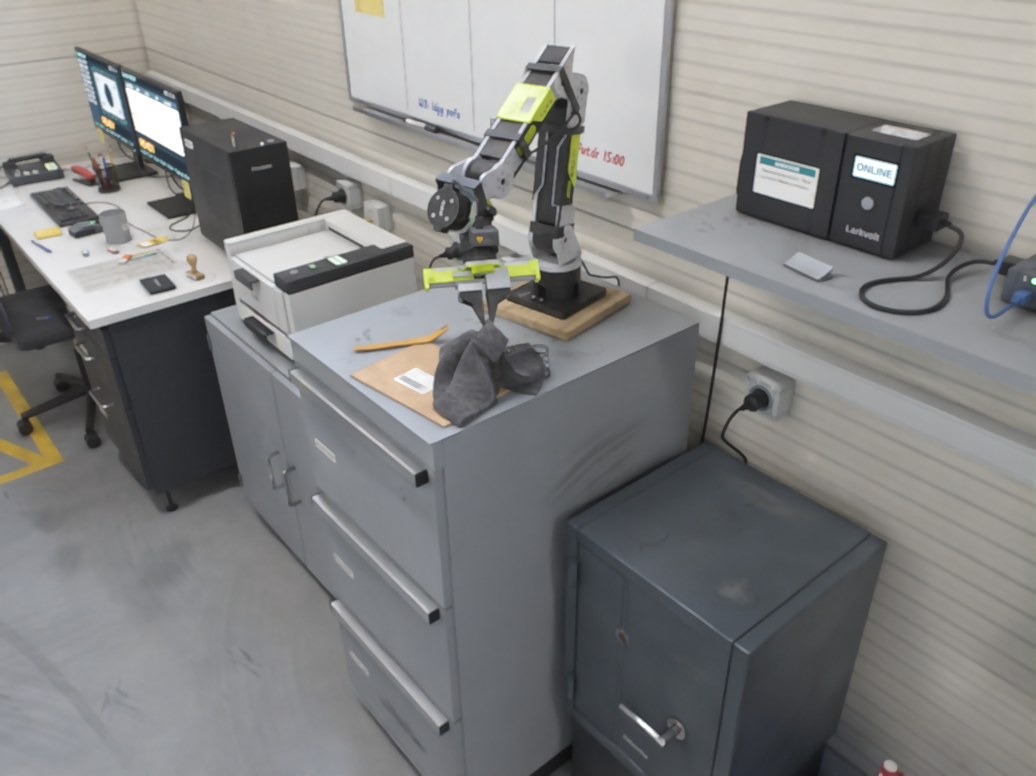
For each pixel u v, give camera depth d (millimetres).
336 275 2120
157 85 2853
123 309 2430
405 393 1422
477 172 1381
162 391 2614
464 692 1620
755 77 1458
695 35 1522
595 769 1817
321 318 2141
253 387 2313
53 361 3703
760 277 1211
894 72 1274
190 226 2989
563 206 1562
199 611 2444
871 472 1551
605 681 1623
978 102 1199
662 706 1500
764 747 1479
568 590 1610
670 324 1631
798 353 1535
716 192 1605
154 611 2446
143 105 3033
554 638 1750
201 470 2810
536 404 1426
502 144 1400
